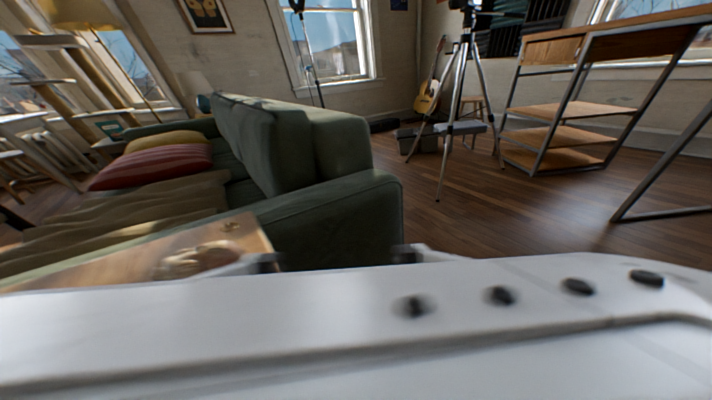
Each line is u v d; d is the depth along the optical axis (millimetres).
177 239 309
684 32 1068
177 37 1849
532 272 70
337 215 501
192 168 982
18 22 1844
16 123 1689
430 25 2717
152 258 279
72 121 1910
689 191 1253
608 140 1434
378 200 545
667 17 789
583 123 2024
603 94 1848
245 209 466
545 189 1392
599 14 1706
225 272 93
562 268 72
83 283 252
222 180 868
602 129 1943
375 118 3203
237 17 1966
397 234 670
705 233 977
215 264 213
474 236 1077
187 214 637
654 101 1659
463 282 64
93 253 380
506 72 2320
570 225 1090
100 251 383
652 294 56
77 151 2172
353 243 581
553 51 1216
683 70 1492
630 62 1720
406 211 1306
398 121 2994
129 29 1746
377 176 558
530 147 1498
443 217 1227
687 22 747
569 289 58
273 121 489
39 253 563
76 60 1762
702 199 1183
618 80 1748
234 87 2211
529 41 1372
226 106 920
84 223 648
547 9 1836
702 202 1161
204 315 51
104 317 52
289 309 53
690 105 1545
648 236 988
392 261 738
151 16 1725
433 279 66
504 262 78
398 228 657
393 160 2021
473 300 55
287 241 464
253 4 1975
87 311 54
